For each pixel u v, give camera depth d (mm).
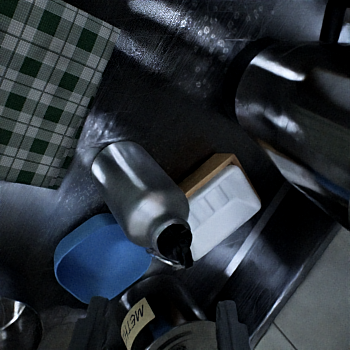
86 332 237
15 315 512
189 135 499
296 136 356
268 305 581
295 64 383
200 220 541
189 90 469
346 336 515
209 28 444
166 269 591
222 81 483
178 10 420
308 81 356
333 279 549
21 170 420
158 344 497
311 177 349
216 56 464
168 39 430
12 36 361
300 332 563
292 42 431
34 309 439
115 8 393
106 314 269
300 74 368
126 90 437
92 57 398
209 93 483
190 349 525
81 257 507
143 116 460
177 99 468
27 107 394
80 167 456
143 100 451
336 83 334
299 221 582
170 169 510
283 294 569
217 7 437
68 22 375
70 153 439
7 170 414
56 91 398
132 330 534
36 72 382
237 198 546
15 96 385
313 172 344
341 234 559
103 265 525
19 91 384
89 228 457
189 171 525
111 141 457
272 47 438
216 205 540
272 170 589
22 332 496
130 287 577
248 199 532
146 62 432
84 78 404
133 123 459
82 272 515
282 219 605
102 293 511
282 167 392
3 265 467
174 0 414
